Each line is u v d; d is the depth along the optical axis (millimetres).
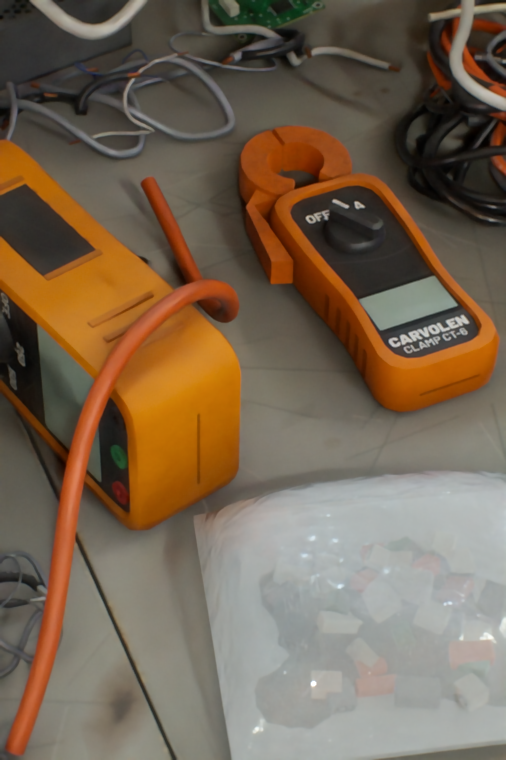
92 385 872
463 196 1056
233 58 1108
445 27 1089
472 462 948
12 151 957
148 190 1057
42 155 1103
